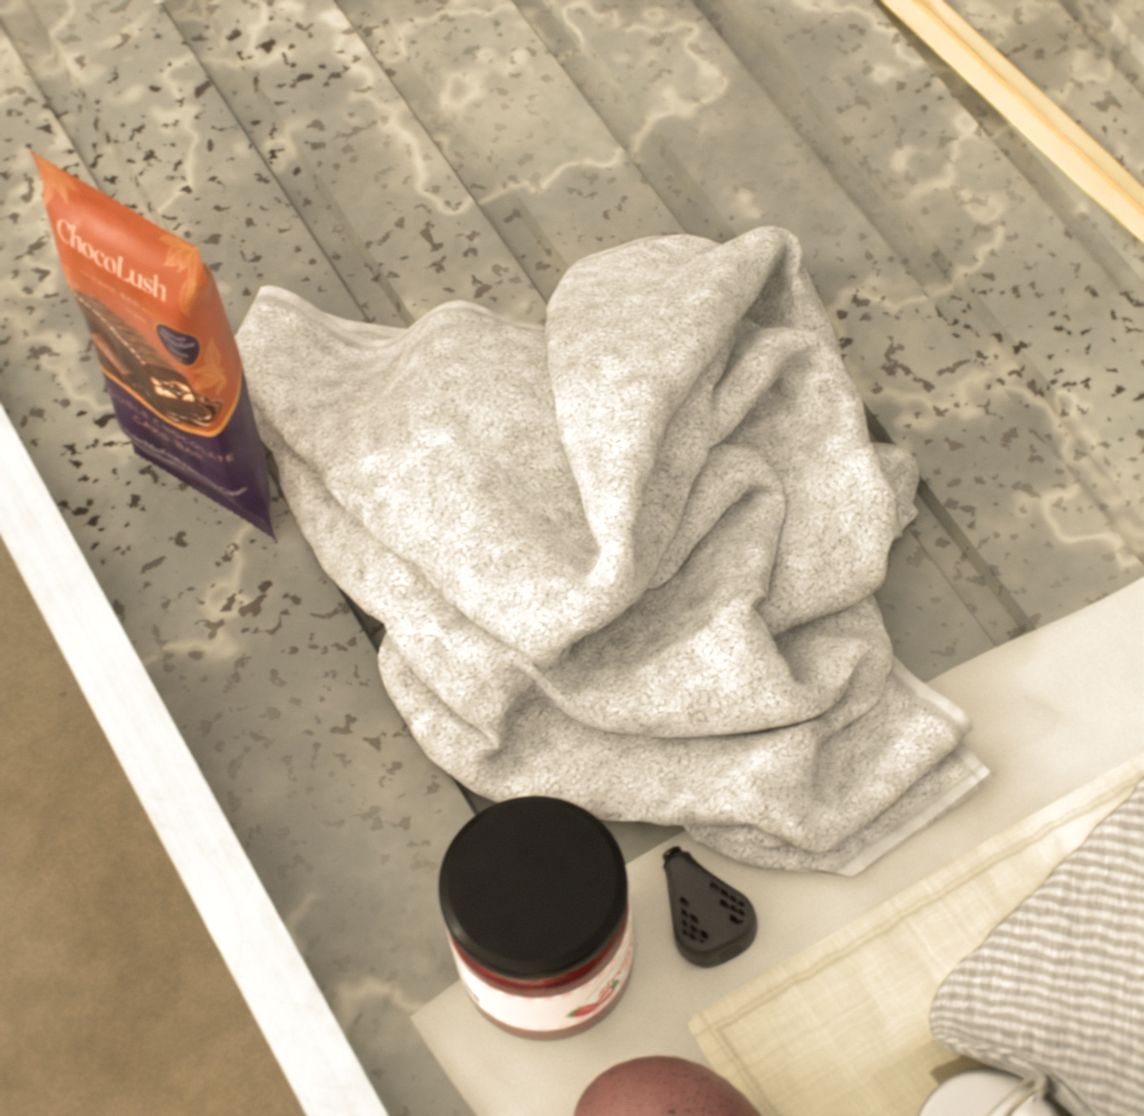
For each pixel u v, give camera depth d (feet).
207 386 3.021
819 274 3.510
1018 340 3.436
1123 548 3.267
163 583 3.331
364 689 3.235
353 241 3.610
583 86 3.731
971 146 3.603
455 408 3.206
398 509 3.158
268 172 3.659
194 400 3.055
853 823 3.038
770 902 3.056
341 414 3.296
